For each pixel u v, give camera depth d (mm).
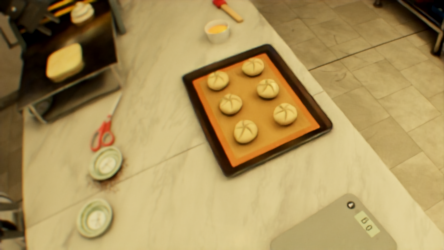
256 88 941
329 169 813
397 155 1934
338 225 712
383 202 774
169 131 831
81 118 824
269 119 879
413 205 776
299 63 1025
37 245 592
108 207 660
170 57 1001
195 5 1188
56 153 745
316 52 2403
